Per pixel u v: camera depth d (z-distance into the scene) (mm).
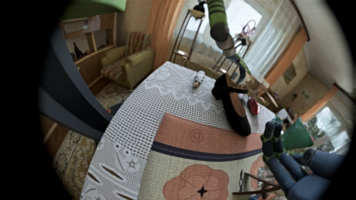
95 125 170
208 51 1147
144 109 150
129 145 87
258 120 313
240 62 261
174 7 583
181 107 200
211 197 61
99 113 222
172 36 982
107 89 662
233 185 85
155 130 132
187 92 247
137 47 850
